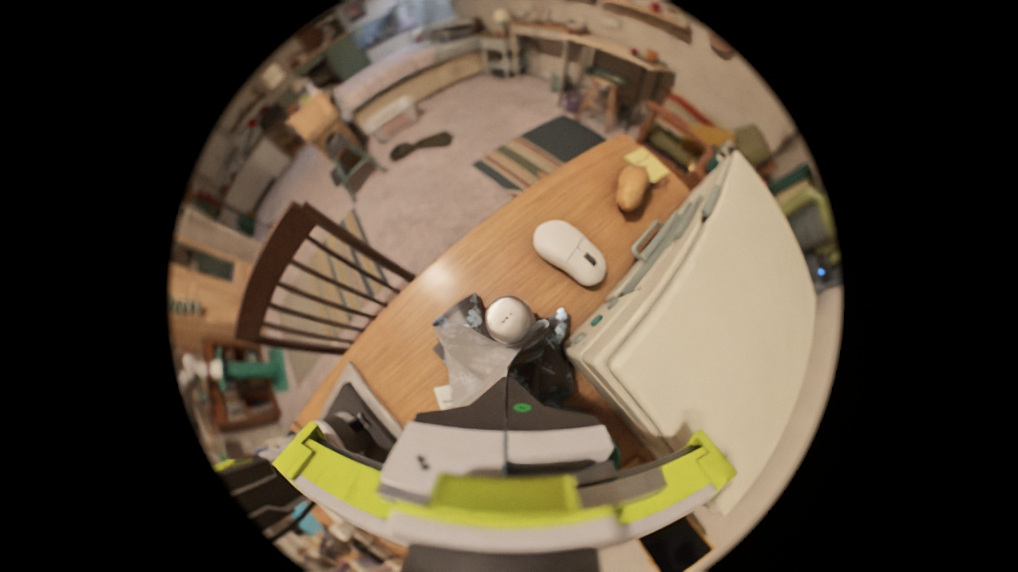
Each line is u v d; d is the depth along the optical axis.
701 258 0.105
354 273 1.147
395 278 1.110
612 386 0.119
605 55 0.770
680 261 0.125
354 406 0.244
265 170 1.436
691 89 0.522
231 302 0.815
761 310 0.089
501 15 0.692
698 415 0.086
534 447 0.057
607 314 0.189
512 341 0.168
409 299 0.291
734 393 0.083
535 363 0.223
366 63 1.283
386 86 1.035
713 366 0.091
